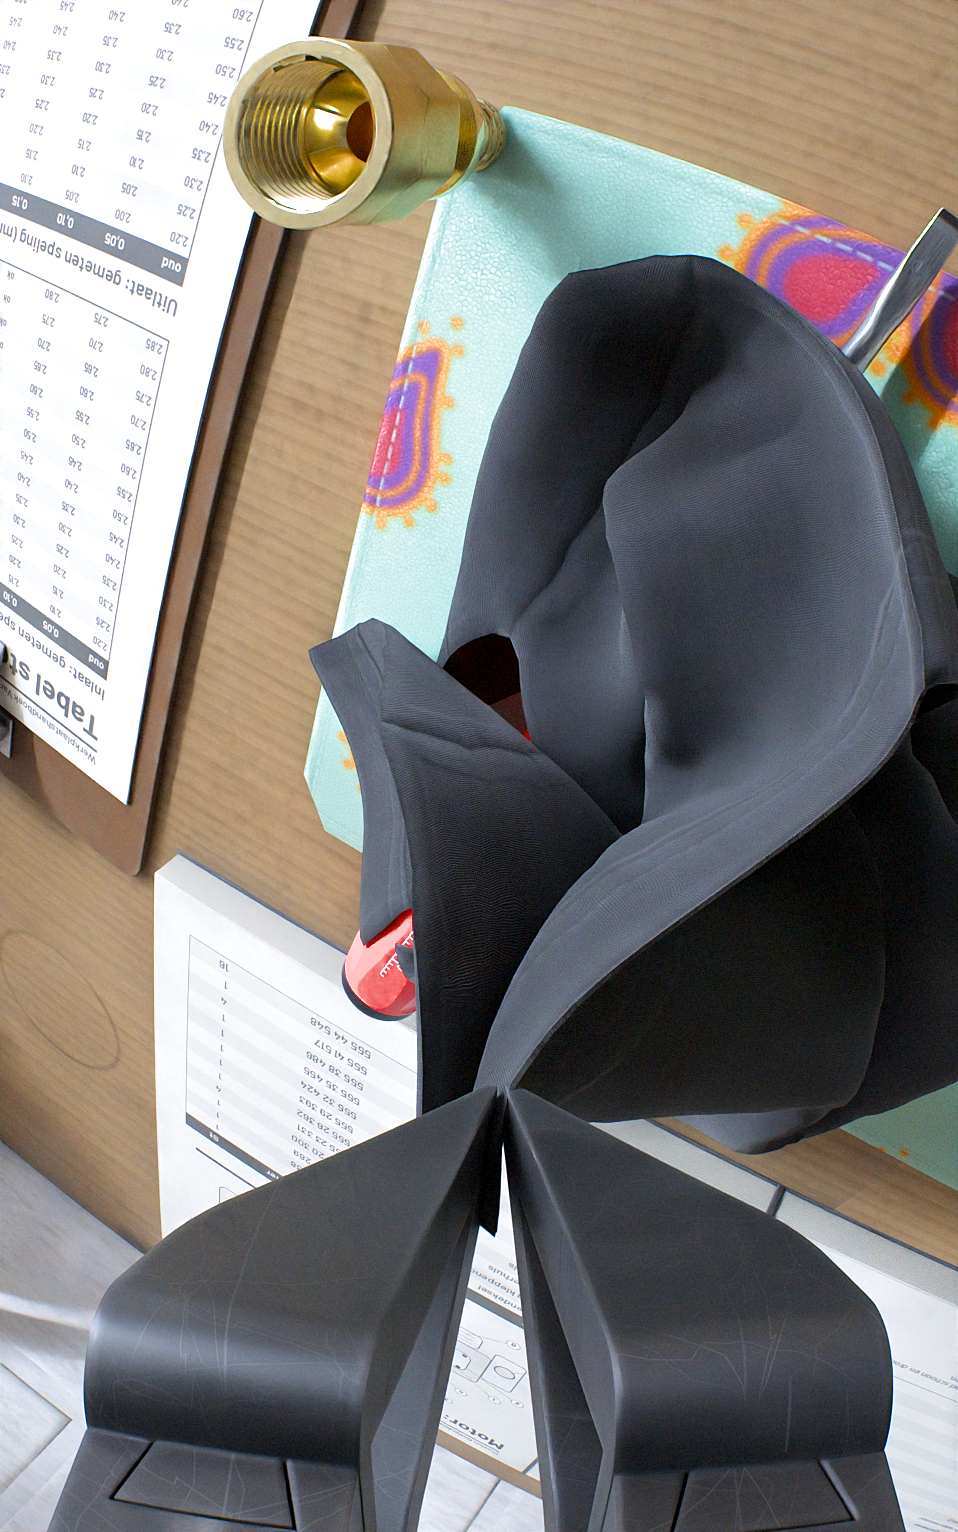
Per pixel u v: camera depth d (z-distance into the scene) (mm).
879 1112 234
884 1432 59
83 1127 496
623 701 207
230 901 333
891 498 148
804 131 163
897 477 149
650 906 151
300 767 299
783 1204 279
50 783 361
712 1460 59
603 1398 65
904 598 148
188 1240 78
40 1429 453
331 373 236
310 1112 356
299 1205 89
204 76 208
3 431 292
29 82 230
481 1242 346
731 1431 59
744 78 163
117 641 307
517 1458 430
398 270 216
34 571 313
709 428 178
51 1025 457
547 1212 96
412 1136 112
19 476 297
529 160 186
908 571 144
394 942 261
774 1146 245
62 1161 537
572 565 212
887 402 177
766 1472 59
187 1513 56
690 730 196
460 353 214
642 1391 61
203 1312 66
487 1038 164
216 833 331
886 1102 229
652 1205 90
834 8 148
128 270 244
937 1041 208
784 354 169
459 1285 111
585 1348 73
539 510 208
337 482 250
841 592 171
